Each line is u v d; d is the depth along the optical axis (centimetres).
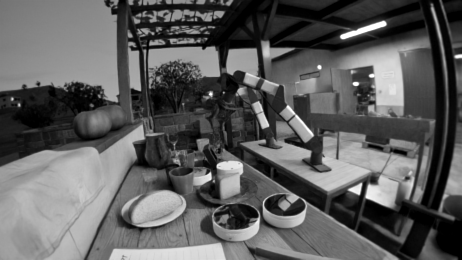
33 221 19.9
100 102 464.3
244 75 85.0
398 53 262.6
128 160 118.2
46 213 24.1
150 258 35.2
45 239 20.9
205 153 95.9
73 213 34.0
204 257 35.3
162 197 54.1
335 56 482.6
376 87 353.9
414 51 212.8
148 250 38.1
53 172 30.5
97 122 78.8
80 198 39.9
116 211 57.8
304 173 69.6
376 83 351.6
